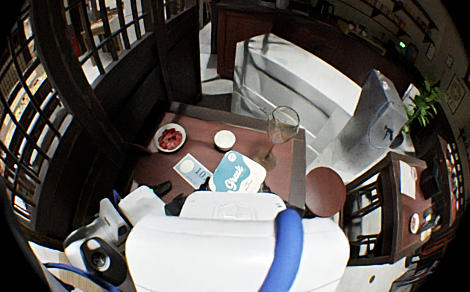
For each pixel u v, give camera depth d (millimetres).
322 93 749
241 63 1038
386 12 979
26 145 138
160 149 515
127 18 1067
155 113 636
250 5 1177
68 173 314
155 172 499
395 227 384
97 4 1488
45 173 205
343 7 1247
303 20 1118
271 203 154
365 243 674
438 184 333
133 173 486
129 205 299
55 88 236
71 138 318
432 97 739
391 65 1069
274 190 498
